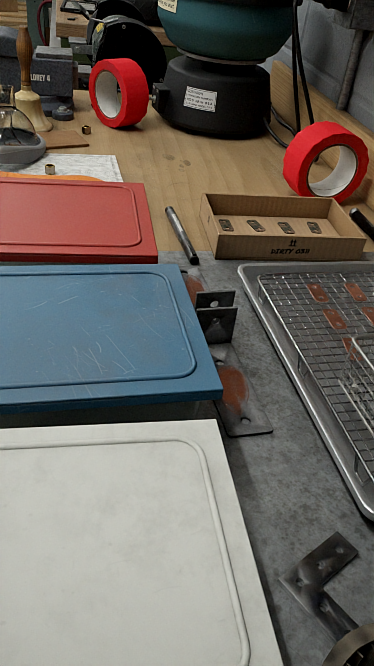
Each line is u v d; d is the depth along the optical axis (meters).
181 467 0.301
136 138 1.001
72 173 0.834
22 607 0.233
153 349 0.377
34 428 0.311
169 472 0.297
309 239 0.683
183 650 0.227
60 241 0.480
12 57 0.996
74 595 0.240
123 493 0.283
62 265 0.450
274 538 0.384
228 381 0.502
